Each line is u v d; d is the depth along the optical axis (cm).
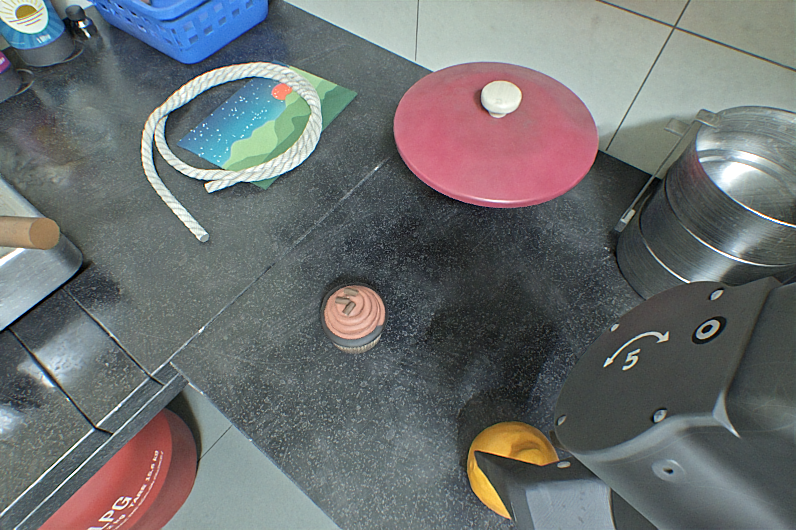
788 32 37.8
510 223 51.1
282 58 67.4
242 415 40.7
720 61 42.3
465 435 39.5
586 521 17.9
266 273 48.3
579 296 46.2
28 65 67.6
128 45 69.7
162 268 48.8
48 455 39.2
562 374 42.1
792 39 38.0
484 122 44.0
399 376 42.3
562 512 18.5
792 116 37.7
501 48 56.1
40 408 41.3
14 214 41.3
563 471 19.7
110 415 41.1
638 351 12.0
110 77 65.8
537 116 44.4
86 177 55.8
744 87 42.5
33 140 59.3
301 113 60.6
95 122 60.9
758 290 9.7
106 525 81.3
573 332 44.2
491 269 48.0
